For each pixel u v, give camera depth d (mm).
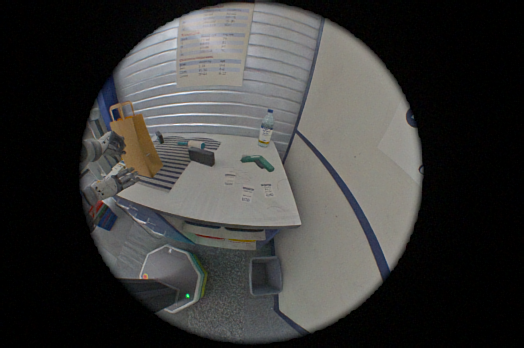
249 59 458
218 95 618
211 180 435
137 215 455
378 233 143
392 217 118
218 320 371
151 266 446
